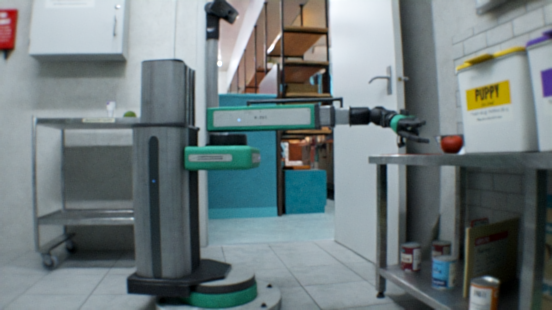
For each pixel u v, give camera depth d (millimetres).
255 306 1349
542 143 762
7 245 2234
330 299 1524
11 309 1310
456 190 1602
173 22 2438
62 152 2255
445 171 1785
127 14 2327
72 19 2160
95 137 2354
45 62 2302
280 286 1701
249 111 1418
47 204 2290
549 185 1178
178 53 2457
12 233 2242
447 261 1208
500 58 875
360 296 1545
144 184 1348
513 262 1265
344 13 2395
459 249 1576
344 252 2306
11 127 2256
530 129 824
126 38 2334
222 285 1341
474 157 922
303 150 9293
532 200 767
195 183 1518
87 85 2350
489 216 1472
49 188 2294
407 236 2128
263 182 3757
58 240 2033
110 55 2246
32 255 2128
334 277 1817
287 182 3927
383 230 1512
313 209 3970
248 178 3732
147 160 1349
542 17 1175
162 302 1369
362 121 1364
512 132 855
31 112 2282
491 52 1443
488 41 1455
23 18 2276
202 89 2483
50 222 1848
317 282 1748
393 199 1817
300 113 1382
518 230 1279
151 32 2428
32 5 2287
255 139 3752
